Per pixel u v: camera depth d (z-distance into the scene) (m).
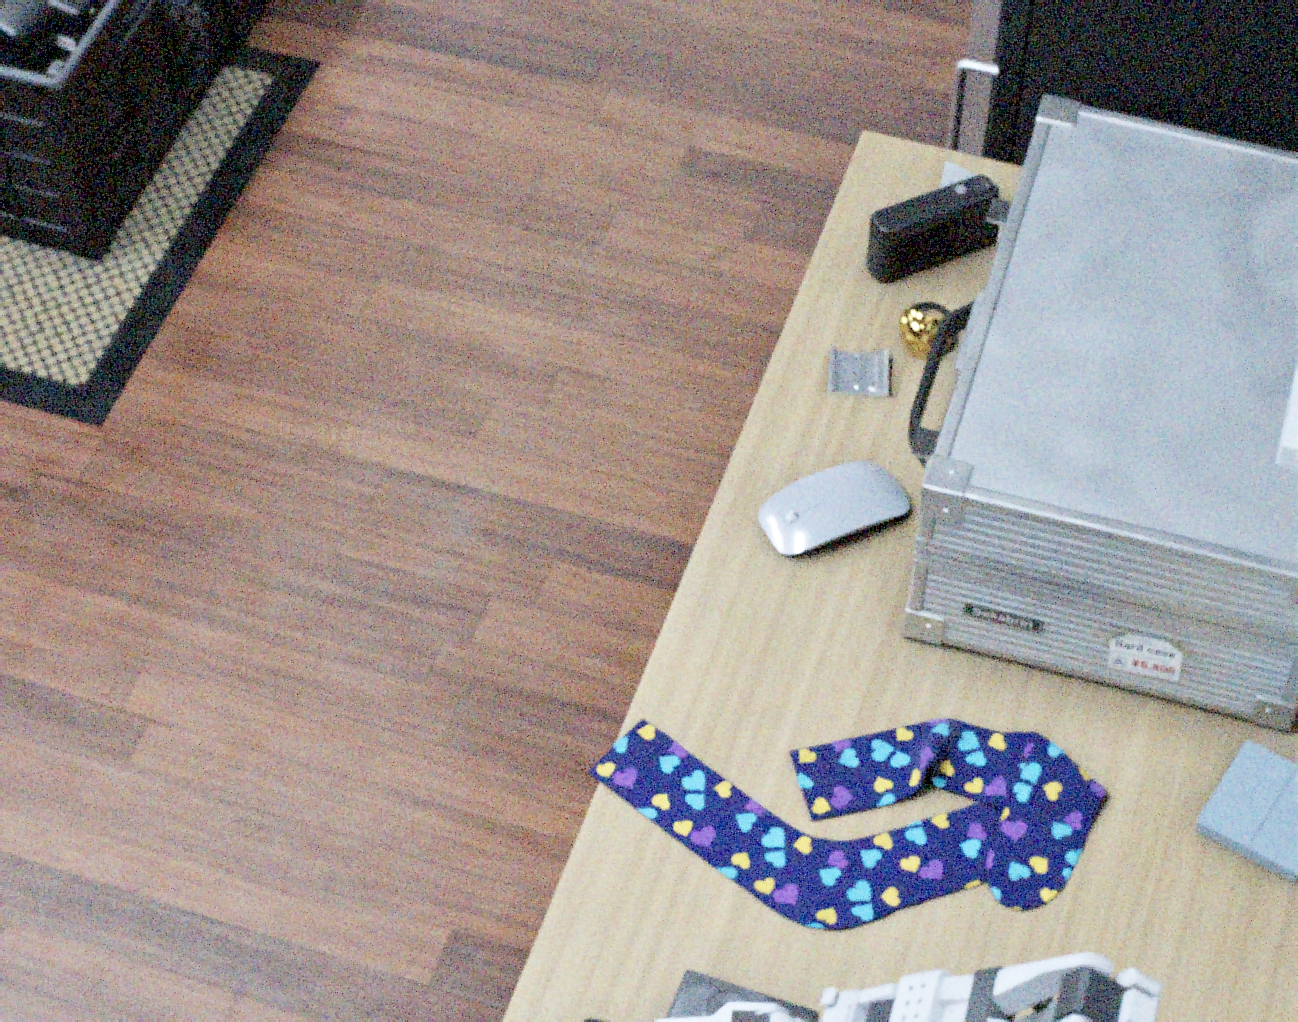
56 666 2.836
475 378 3.091
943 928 1.734
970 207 2.069
